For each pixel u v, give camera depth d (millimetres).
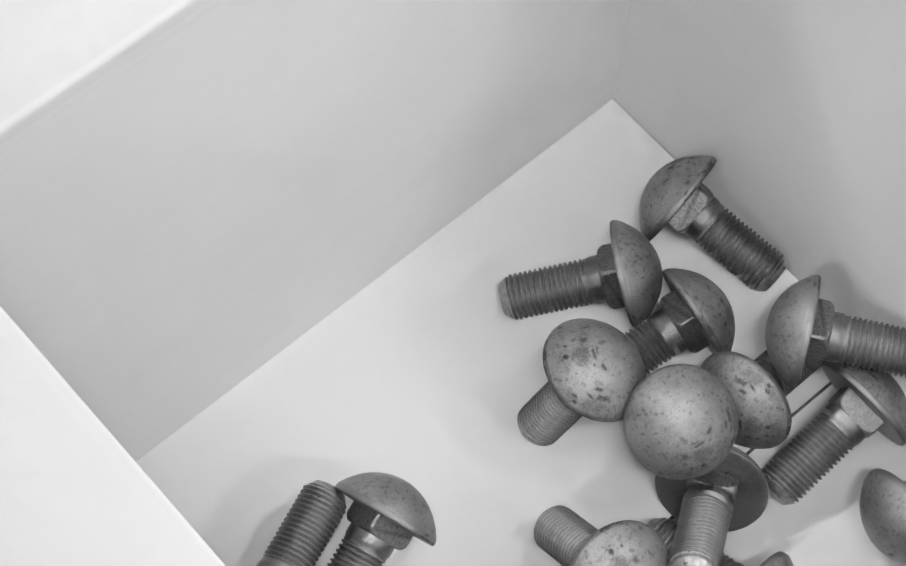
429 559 632
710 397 608
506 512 639
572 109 680
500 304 666
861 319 626
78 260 525
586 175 686
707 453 609
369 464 644
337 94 557
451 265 671
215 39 494
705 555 598
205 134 523
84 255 525
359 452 645
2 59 457
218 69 505
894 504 613
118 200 517
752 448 652
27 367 427
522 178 685
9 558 383
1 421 410
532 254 674
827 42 576
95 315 553
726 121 647
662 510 640
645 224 660
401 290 667
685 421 605
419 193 643
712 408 607
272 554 610
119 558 400
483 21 587
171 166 523
